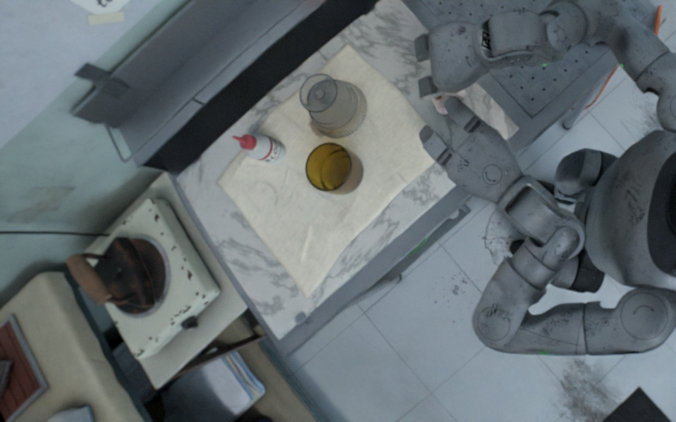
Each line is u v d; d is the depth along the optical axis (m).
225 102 0.735
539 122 0.722
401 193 0.686
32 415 0.641
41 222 0.669
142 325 0.689
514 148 0.712
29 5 0.418
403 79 0.728
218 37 0.677
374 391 1.436
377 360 1.462
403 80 0.727
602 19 0.532
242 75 0.747
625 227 0.492
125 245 0.685
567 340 0.461
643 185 0.486
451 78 0.485
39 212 0.650
